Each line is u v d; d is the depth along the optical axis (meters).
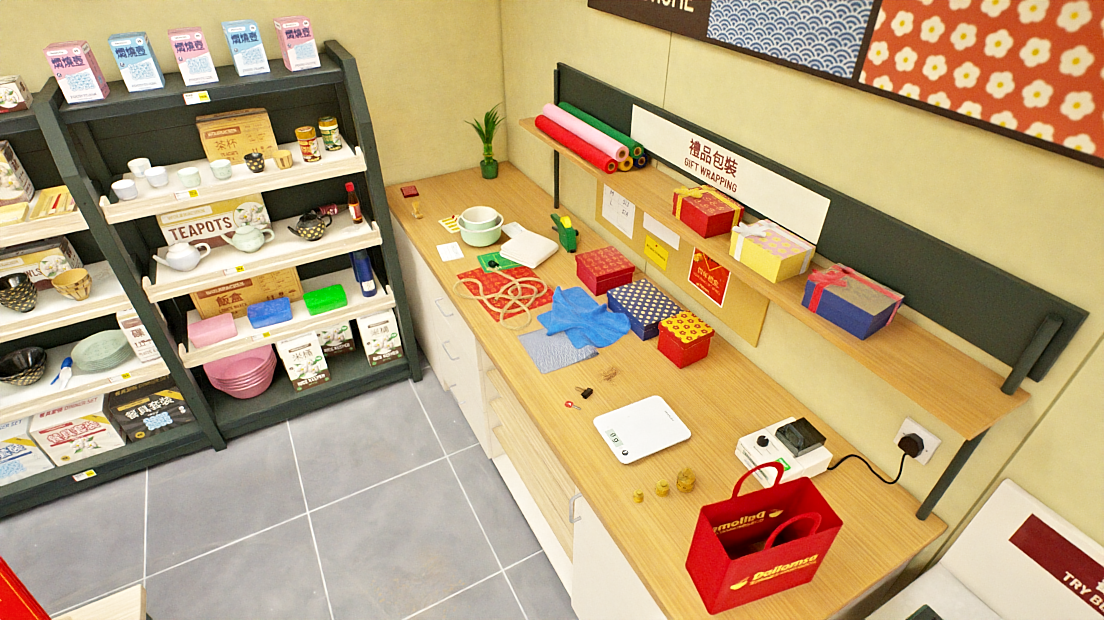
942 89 1.017
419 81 2.573
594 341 1.830
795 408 1.598
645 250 2.084
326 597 2.067
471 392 2.335
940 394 1.059
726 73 1.503
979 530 1.216
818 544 1.089
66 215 1.849
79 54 1.744
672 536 1.289
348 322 2.908
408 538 2.257
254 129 2.203
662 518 1.326
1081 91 0.841
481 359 2.088
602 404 1.615
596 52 2.004
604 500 1.365
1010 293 1.023
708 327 1.714
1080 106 0.847
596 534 1.479
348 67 2.059
